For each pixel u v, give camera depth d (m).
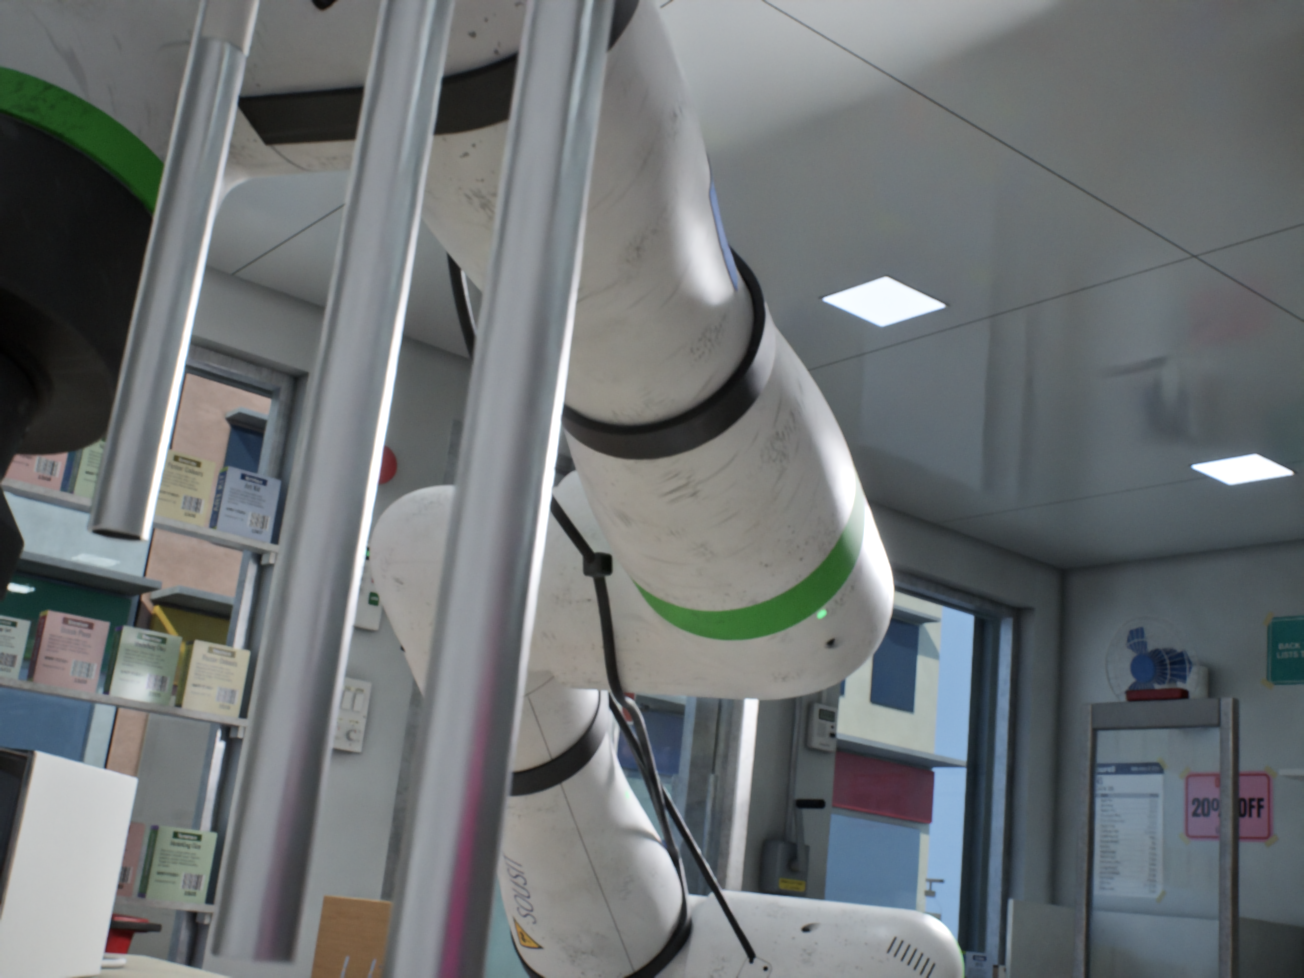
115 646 3.254
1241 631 4.746
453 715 0.165
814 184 2.807
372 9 0.429
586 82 0.188
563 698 0.903
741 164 2.764
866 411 3.977
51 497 3.200
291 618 0.204
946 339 3.450
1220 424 3.785
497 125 0.452
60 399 0.445
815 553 0.700
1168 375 3.514
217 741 3.419
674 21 2.347
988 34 2.291
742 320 0.603
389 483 3.716
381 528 0.862
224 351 3.549
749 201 2.901
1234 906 3.081
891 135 2.607
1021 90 2.428
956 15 2.253
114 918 2.542
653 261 0.525
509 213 0.182
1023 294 3.172
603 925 1.011
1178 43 2.260
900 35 2.318
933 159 2.671
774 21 2.318
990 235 2.929
